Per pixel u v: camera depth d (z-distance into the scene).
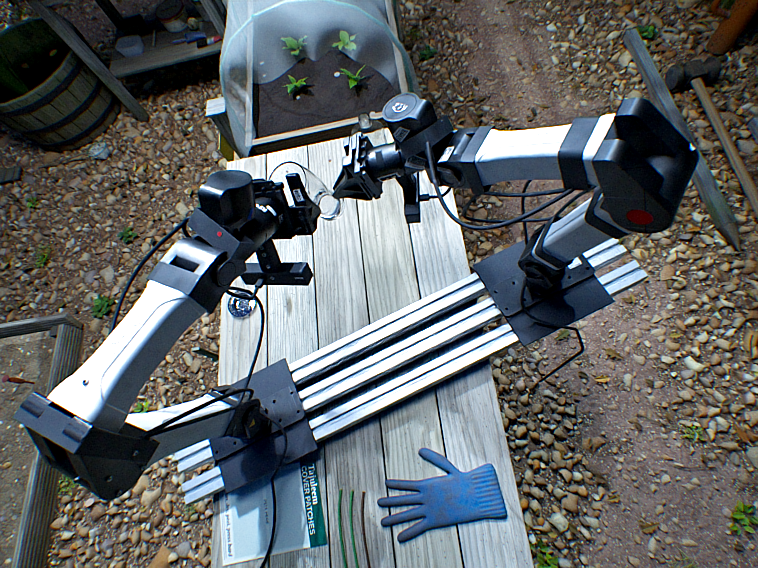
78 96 2.211
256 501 0.814
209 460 0.847
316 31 1.392
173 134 2.323
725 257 1.554
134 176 2.279
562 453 1.401
